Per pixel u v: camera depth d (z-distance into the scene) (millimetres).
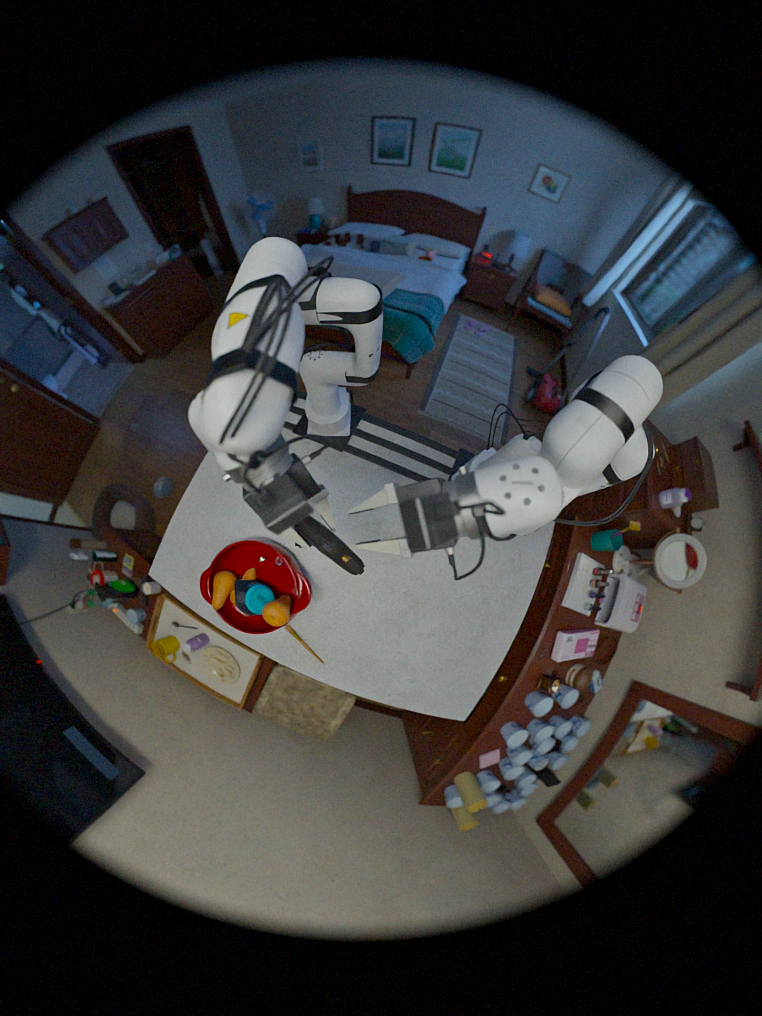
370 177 951
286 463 251
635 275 642
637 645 448
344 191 1151
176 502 1414
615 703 384
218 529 661
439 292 1154
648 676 334
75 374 1840
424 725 793
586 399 164
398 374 1650
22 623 290
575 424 166
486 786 379
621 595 499
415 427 1545
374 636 599
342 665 577
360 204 1272
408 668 575
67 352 1893
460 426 1552
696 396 400
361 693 555
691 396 428
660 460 447
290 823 258
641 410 137
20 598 361
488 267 1393
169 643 686
